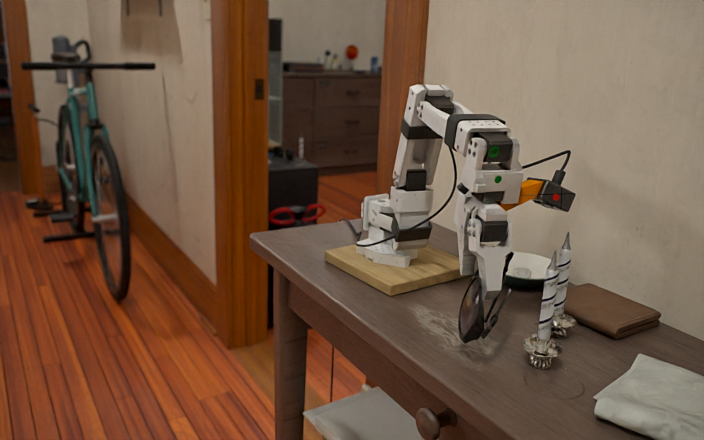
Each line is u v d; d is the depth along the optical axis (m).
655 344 0.742
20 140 4.115
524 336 0.749
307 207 2.593
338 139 5.035
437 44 1.153
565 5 0.903
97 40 3.937
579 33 0.888
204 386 2.091
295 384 1.114
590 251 0.912
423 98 0.802
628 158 0.843
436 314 0.797
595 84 0.875
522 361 0.691
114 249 3.295
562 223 0.951
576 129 0.910
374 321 0.771
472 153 0.678
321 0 5.163
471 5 1.067
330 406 1.155
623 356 0.711
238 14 2.024
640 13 0.806
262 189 2.225
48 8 4.020
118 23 3.381
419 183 0.872
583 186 0.911
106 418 1.903
